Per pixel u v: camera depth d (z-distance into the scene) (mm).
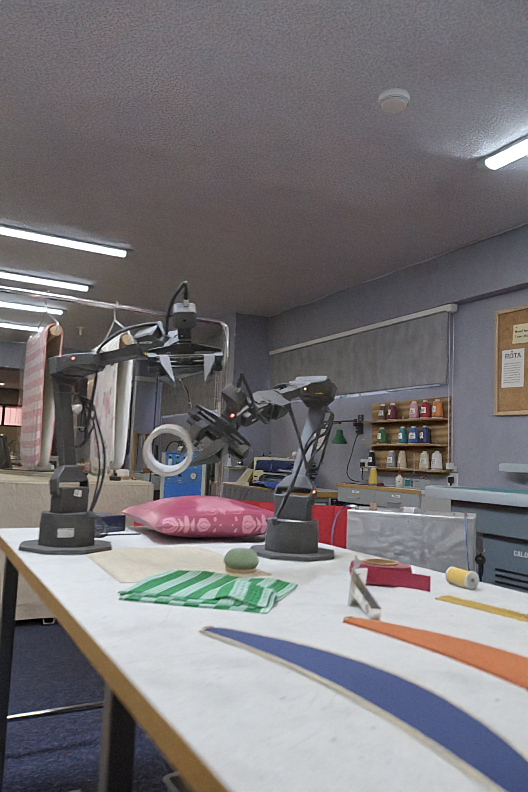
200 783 479
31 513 3616
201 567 1292
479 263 3676
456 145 2616
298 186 3070
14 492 3580
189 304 1268
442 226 3508
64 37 2033
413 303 4151
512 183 2944
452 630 882
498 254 3558
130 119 2516
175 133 2612
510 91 2227
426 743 514
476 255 3702
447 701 603
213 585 1076
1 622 1721
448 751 498
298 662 700
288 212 3398
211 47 2053
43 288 5212
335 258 4137
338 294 4926
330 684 635
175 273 4627
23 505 3599
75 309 5938
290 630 848
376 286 4512
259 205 3320
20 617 3551
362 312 4633
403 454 4139
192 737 514
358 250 3962
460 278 3799
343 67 2129
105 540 1639
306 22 1918
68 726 2320
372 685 634
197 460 1241
